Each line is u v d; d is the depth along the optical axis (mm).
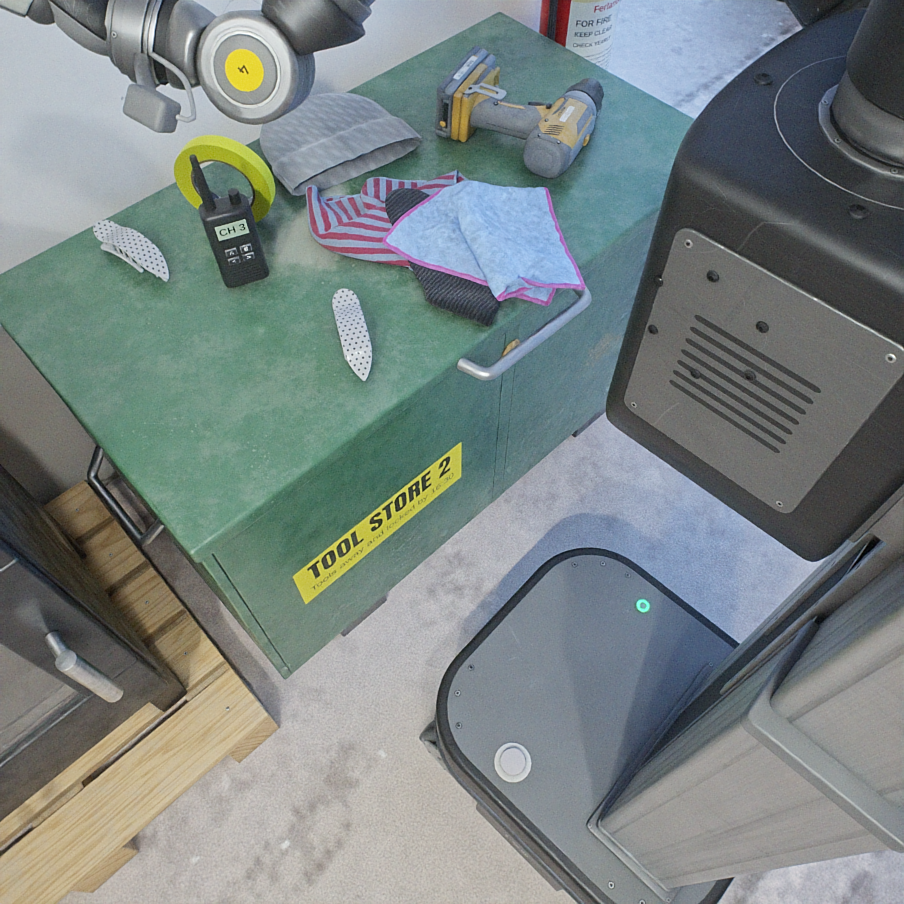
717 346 342
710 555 1404
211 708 1167
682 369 368
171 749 1135
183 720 1157
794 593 748
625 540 1421
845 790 429
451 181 1052
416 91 1187
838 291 283
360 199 1047
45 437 1303
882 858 1140
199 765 1123
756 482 383
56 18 459
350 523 1001
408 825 1165
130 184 1117
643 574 1123
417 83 1198
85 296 956
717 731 531
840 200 284
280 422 853
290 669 1180
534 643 1067
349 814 1173
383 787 1194
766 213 285
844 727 408
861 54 280
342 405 865
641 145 1114
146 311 942
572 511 1453
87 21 459
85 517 1342
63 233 1092
